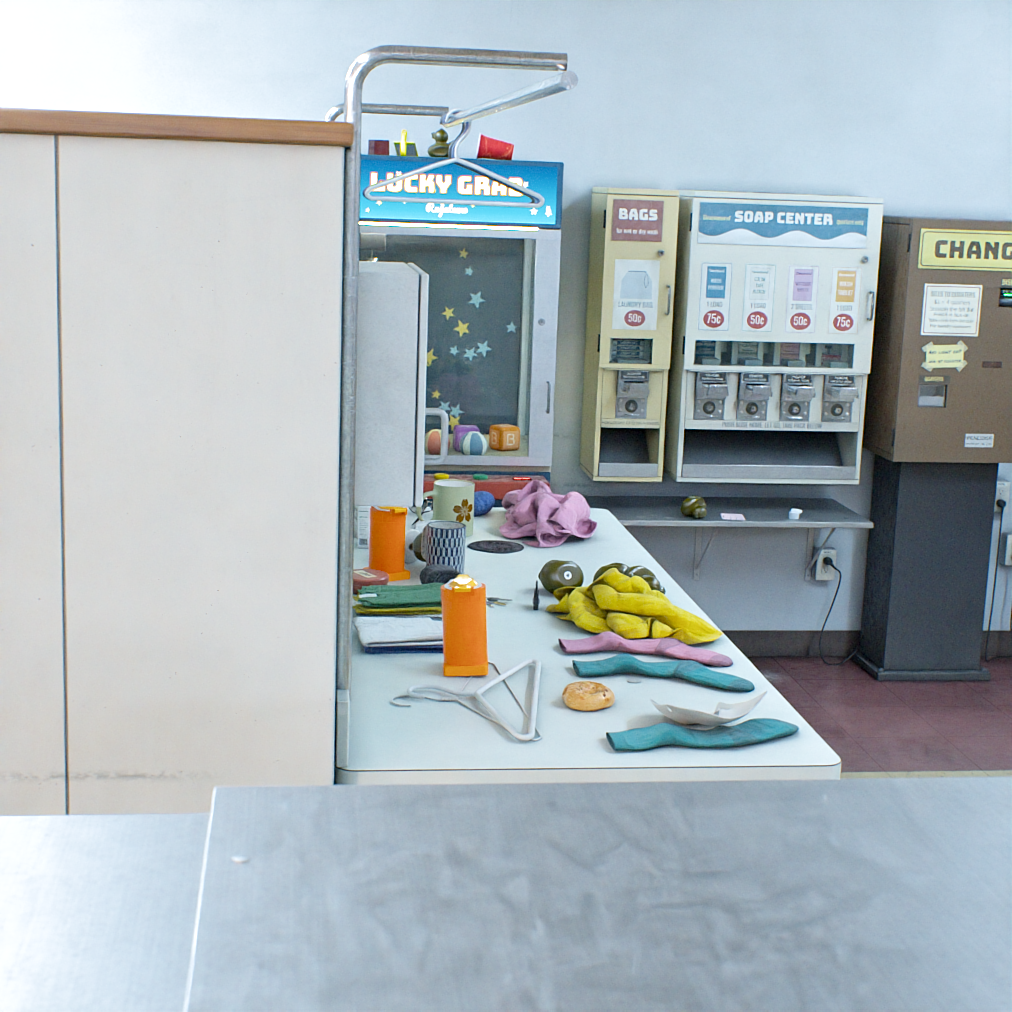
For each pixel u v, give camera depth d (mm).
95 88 5341
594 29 5511
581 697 2595
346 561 2302
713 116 5620
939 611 5786
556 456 5783
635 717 2578
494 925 874
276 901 893
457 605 2731
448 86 5486
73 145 2043
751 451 5766
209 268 2093
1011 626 6032
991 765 4956
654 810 1044
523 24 5478
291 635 2202
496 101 2891
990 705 5547
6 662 2159
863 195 5742
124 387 2109
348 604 2316
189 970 815
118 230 2070
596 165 5601
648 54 5551
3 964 841
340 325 2135
